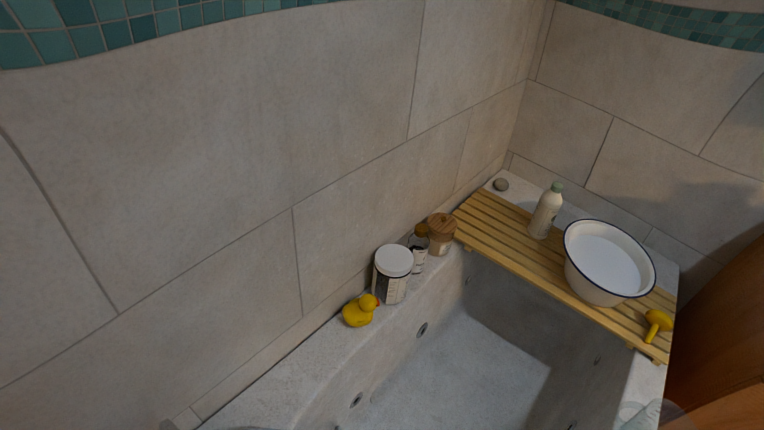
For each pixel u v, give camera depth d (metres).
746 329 0.761
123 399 0.460
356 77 0.551
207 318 0.543
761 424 0.691
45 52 0.230
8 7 0.208
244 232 0.526
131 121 0.315
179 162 0.386
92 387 0.406
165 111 0.341
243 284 0.578
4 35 0.212
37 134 0.250
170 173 0.382
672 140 0.968
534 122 1.281
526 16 0.951
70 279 0.328
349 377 0.858
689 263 1.089
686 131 0.927
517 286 1.520
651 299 0.957
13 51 0.217
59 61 0.239
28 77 0.229
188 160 0.394
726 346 0.794
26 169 0.255
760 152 0.830
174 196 0.401
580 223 1.025
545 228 1.078
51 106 0.249
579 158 1.227
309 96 0.496
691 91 0.871
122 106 0.300
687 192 1.002
